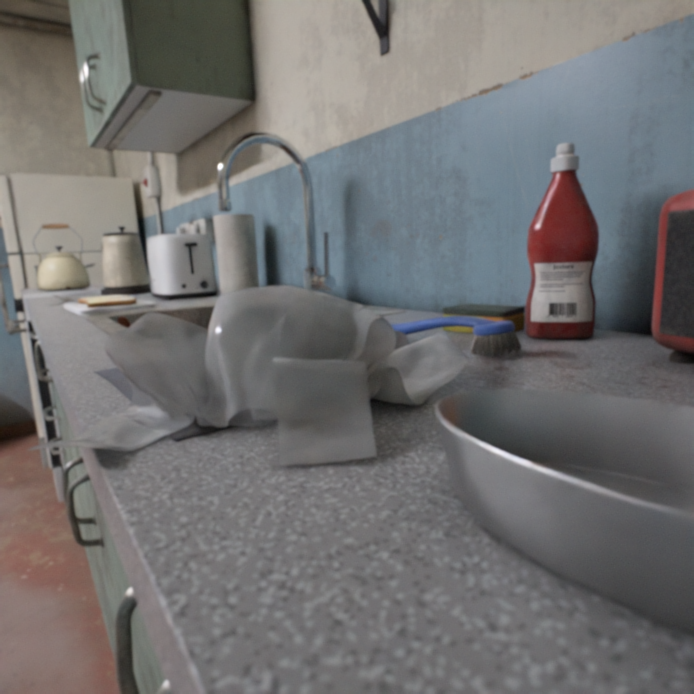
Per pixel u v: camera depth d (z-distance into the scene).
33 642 1.354
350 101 1.030
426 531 0.204
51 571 1.665
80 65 1.754
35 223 2.384
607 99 0.606
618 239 0.619
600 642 0.143
